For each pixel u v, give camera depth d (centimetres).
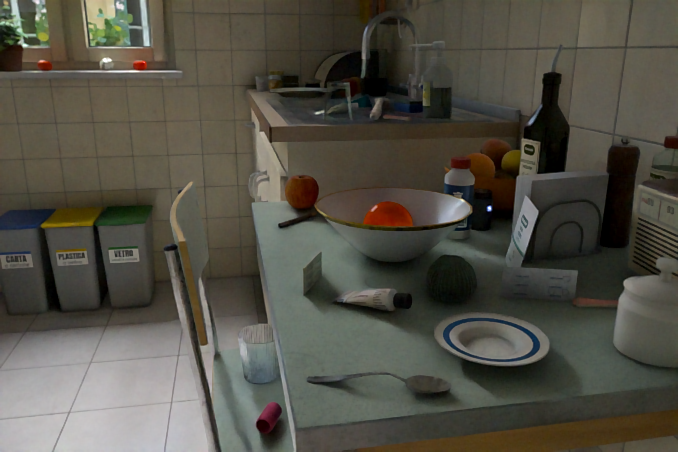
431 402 53.2
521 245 81.7
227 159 269.3
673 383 56.4
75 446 162.6
